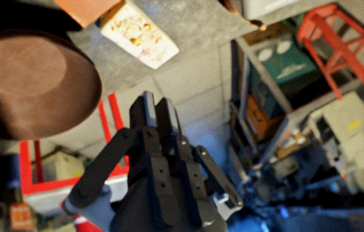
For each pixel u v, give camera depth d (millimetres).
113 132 2342
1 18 170
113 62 286
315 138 1932
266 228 8238
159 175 127
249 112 2197
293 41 1514
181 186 139
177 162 153
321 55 1480
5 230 1347
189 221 126
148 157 133
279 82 1439
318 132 1352
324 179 1795
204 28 291
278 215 5212
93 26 226
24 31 150
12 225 1381
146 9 234
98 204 107
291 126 1319
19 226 1441
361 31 911
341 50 893
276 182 3787
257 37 1604
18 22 182
